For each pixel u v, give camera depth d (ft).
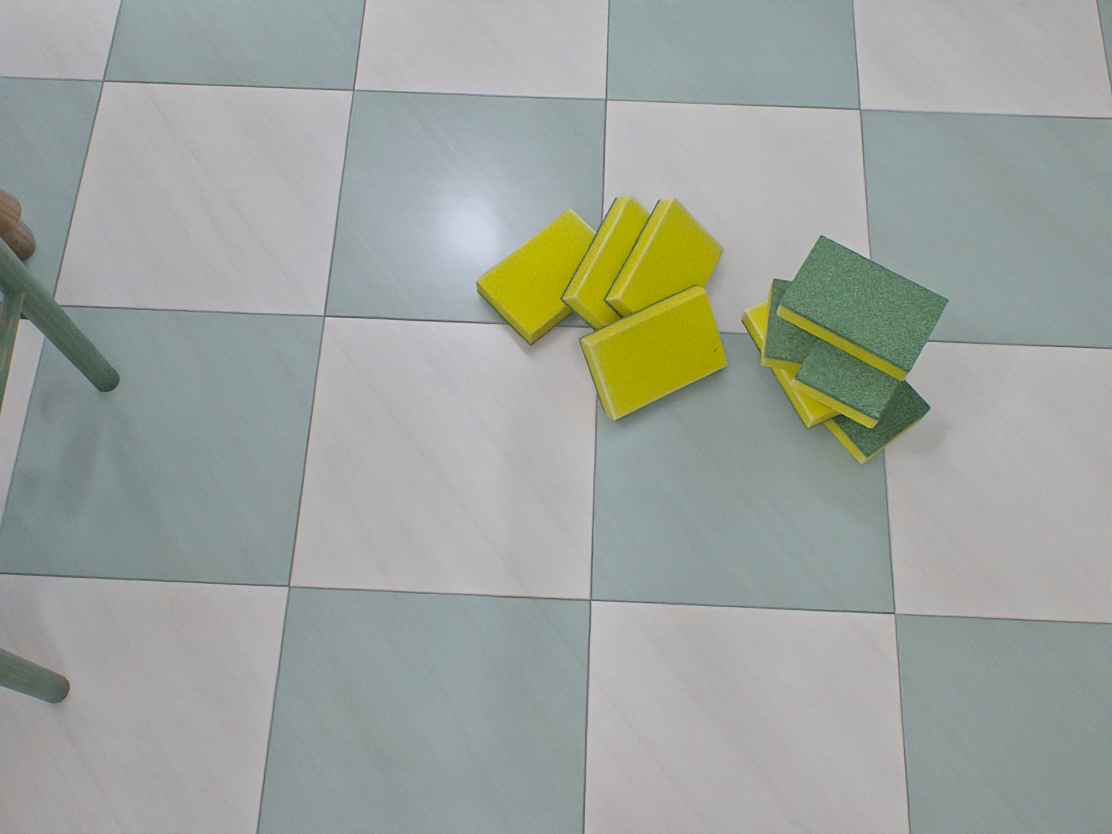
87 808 3.632
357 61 4.725
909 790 3.652
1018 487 4.029
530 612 3.865
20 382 4.181
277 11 4.811
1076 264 4.361
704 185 4.492
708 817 3.621
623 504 4.006
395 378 4.186
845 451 4.080
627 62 4.713
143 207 4.456
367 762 3.684
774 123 4.601
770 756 3.690
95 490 4.026
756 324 4.061
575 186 4.490
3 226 4.116
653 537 3.962
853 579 3.906
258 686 3.773
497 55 4.726
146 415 4.132
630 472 4.050
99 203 4.464
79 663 3.802
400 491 4.024
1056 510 3.998
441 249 4.385
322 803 3.637
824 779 3.664
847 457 4.071
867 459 4.031
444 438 4.098
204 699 3.758
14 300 3.465
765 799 3.641
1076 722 3.730
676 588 3.895
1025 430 4.109
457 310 4.288
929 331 3.743
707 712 3.742
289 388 4.171
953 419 4.125
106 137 4.578
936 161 4.535
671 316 3.998
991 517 3.989
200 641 3.828
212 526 3.977
